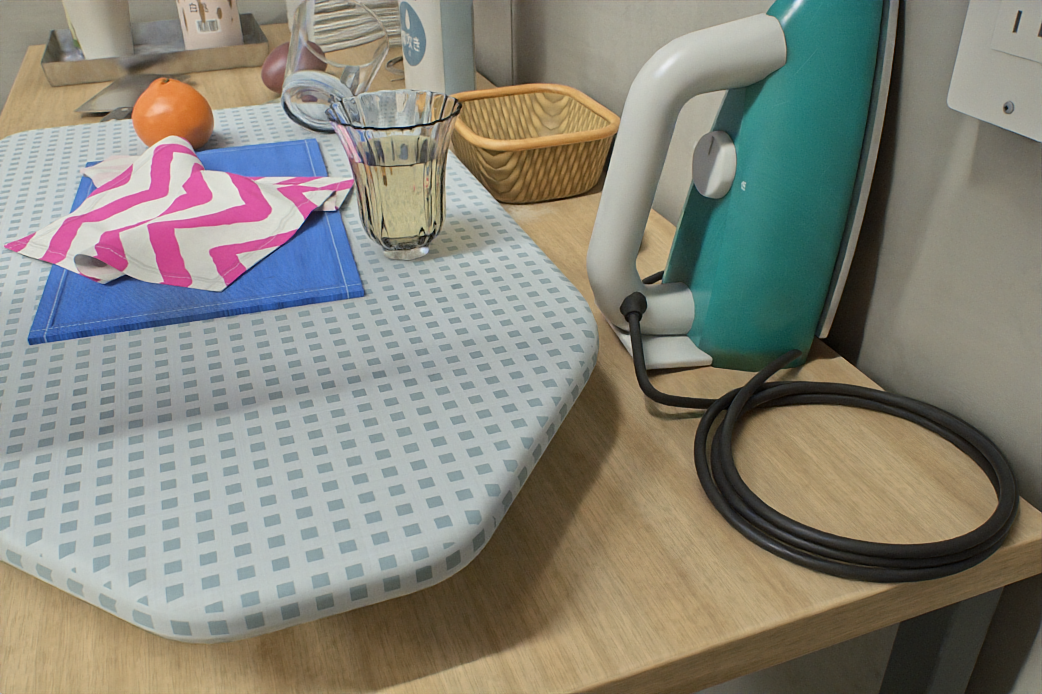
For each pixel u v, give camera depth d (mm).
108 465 368
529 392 410
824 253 507
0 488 357
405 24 903
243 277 502
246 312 475
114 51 1123
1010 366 452
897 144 496
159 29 1283
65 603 392
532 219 738
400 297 489
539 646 368
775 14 469
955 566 395
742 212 502
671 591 393
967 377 480
